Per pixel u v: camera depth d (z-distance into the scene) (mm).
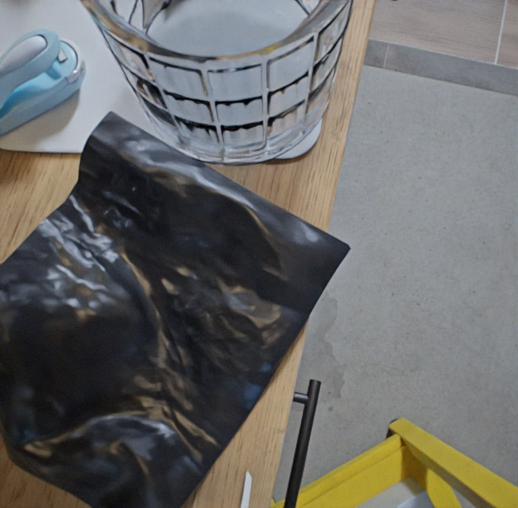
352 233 1256
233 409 397
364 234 1255
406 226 1258
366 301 1233
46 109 429
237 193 396
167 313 409
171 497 369
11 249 421
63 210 407
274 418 402
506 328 1223
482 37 1326
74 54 411
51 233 392
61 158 432
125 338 397
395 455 1039
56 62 408
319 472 1179
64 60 409
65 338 375
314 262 397
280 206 425
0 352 351
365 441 1188
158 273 413
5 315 355
